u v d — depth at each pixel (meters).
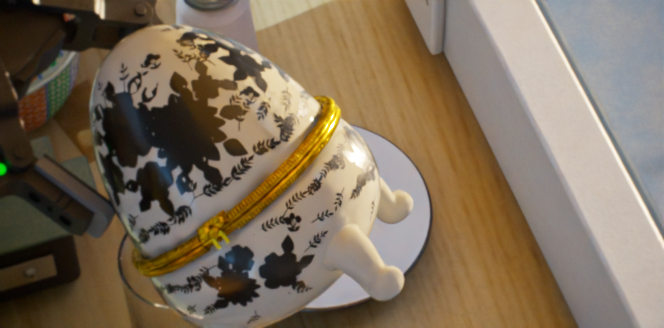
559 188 1.110
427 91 1.282
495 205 1.227
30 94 1.194
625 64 1.231
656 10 1.259
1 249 1.124
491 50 1.166
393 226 1.201
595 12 1.257
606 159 1.111
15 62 0.810
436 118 1.268
